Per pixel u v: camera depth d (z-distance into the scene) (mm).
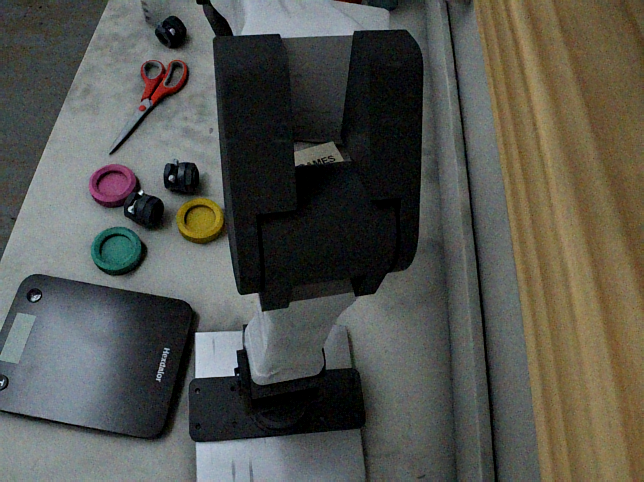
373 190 241
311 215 242
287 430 565
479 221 683
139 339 608
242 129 215
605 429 71
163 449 571
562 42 113
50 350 586
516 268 103
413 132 236
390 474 593
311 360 424
